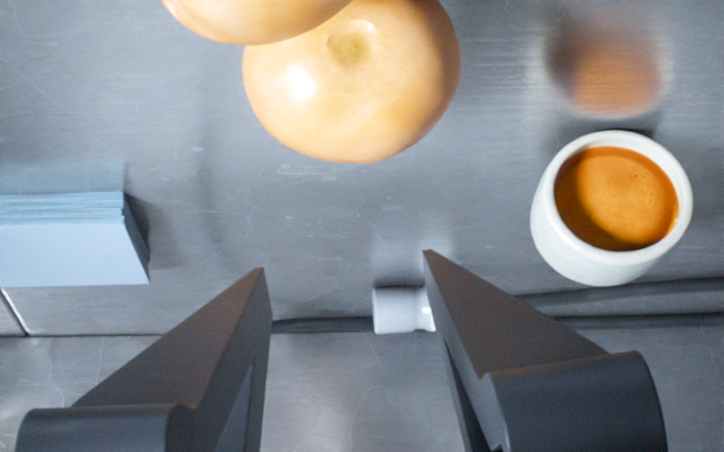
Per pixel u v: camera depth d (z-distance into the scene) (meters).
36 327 0.913
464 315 0.247
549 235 0.664
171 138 0.673
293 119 0.521
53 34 0.585
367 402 0.912
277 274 0.835
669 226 0.671
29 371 0.919
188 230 0.774
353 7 0.516
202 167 0.703
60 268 0.775
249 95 0.533
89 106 0.643
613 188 0.676
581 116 0.661
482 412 0.227
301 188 0.727
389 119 0.518
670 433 0.905
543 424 0.205
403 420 0.908
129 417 0.212
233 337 0.251
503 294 0.253
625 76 0.627
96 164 0.697
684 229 0.656
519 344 0.234
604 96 0.643
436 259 0.272
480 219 0.768
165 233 0.777
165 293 0.861
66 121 0.655
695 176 0.723
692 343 0.925
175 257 0.809
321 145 0.527
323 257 0.813
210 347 0.247
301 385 0.916
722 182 0.730
